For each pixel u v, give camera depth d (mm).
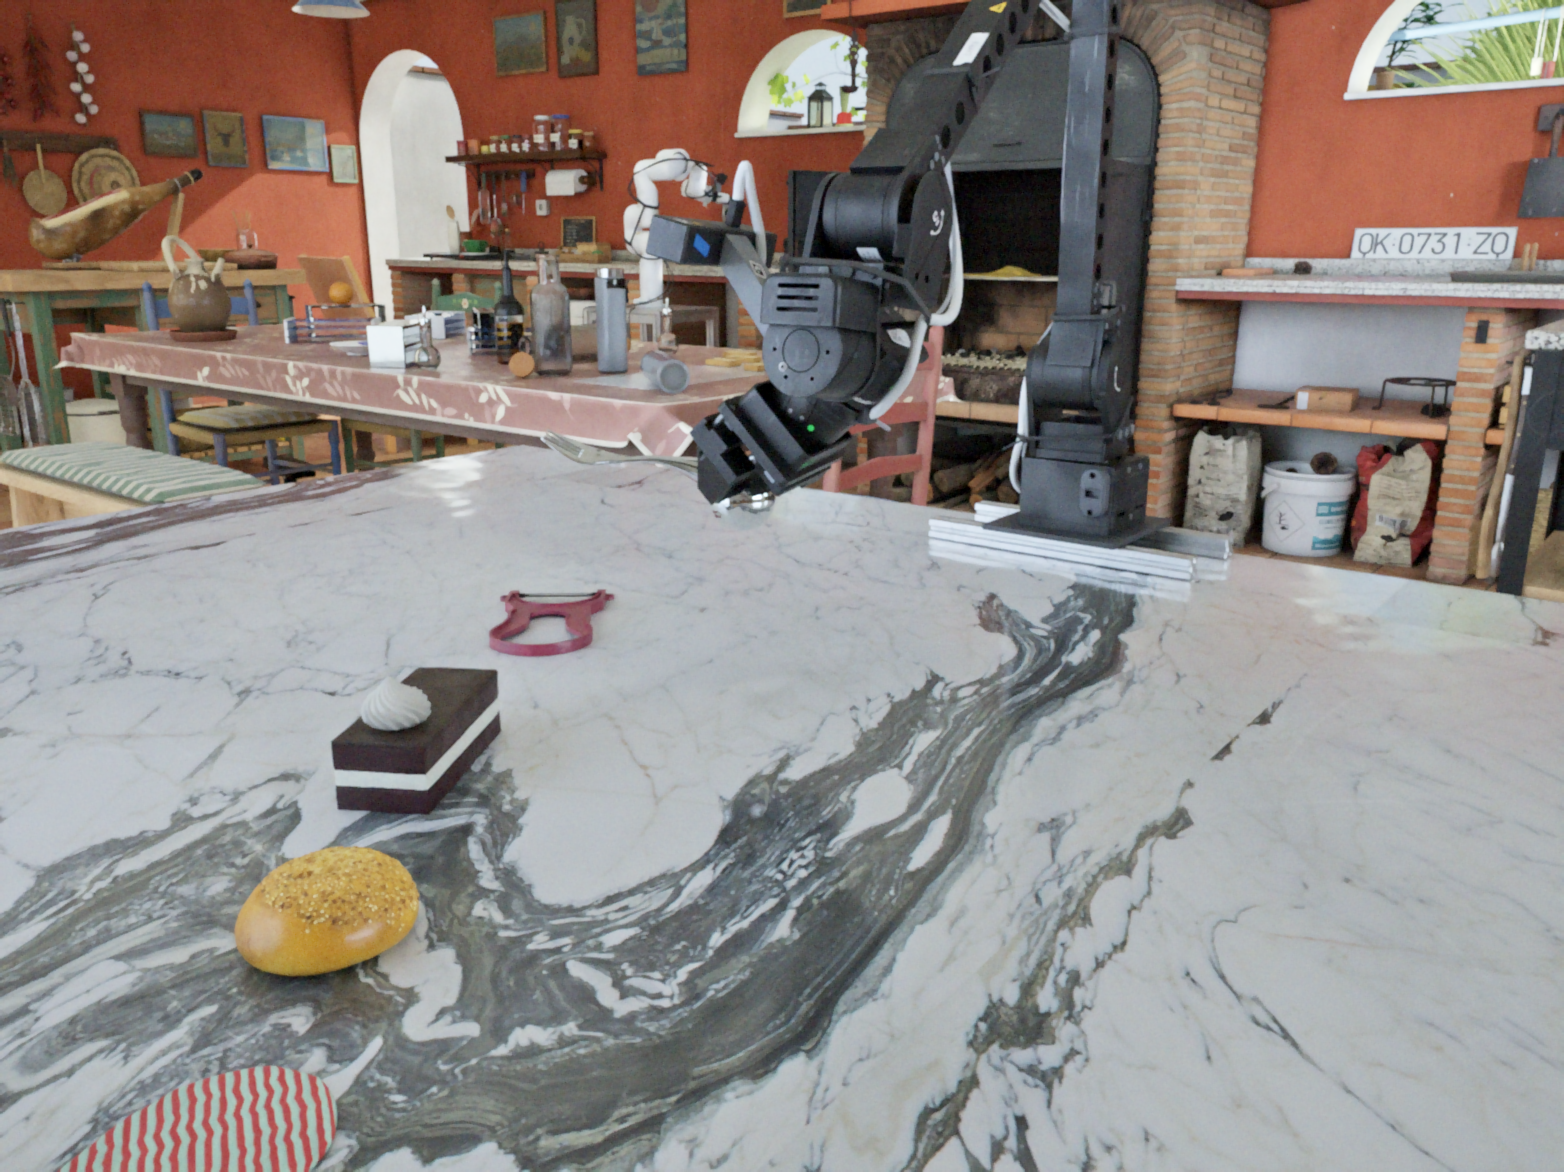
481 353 3389
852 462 6034
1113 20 1102
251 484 3039
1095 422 1249
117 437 5179
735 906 585
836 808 685
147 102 6923
